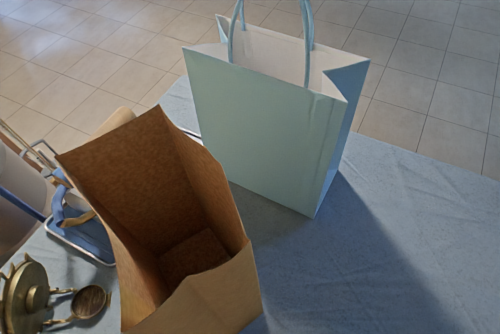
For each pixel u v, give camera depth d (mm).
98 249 486
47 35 2214
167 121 282
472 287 444
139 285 239
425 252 473
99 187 300
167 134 302
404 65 1920
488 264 460
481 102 1733
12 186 628
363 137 596
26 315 382
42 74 1984
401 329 418
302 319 428
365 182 542
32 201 680
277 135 398
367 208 515
